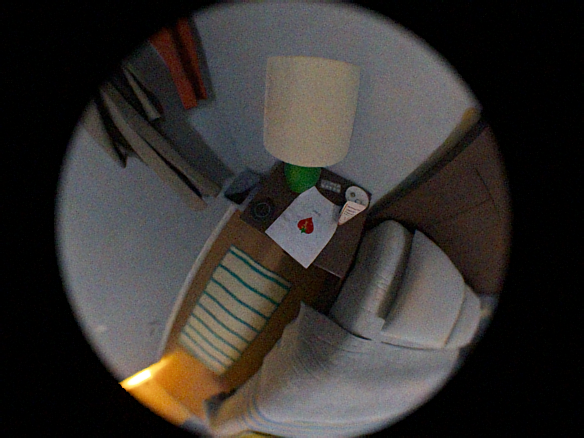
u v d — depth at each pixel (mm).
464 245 190
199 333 753
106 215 185
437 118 94
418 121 144
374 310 308
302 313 510
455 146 90
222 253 1009
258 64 206
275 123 192
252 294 890
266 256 989
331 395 153
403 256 356
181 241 685
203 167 603
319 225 432
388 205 419
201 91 281
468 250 174
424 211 301
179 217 602
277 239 423
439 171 161
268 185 496
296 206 458
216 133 542
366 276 404
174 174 349
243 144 683
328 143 200
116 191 208
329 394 156
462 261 225
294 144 211
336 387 168
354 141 340
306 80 105
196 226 773
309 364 260
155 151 254
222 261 979
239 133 599
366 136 297
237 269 958
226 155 709
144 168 297
